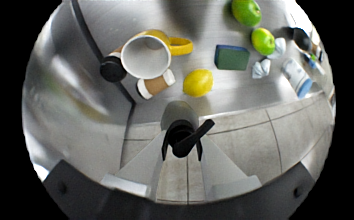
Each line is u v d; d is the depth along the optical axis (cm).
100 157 20.3
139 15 16.4
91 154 17.6
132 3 13.2
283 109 26.4
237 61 23.4
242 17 12.1
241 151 24.7
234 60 23.3
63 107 11.9
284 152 18.3
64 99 12.3
